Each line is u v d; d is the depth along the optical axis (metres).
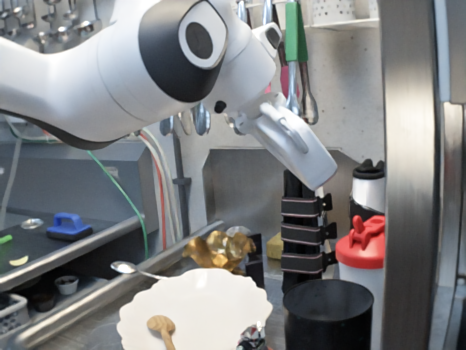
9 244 1.375
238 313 0.849
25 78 0.375
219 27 0.390
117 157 1.484
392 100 0.303
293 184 0.867
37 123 0.410
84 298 0.897
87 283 1.348
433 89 0.288
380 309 0.643
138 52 0.341
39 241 1.388
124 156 1.473
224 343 0.753
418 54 0.288
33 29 1.663
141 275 1.028
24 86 0.373
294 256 0.880
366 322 0.465
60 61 0.407
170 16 0.349
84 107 0.390
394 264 0.325
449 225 0.847
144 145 1.472
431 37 0.281
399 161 0.309
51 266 1.149
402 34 0.290
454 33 0.278
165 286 0.944
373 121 1.107
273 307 0.880
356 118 1.127
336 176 1.142
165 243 1.430
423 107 0.294
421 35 0.284
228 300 0.907
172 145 1.437
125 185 1.479
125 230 1.390
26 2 1.615
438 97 0.301
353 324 0.455
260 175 1.253
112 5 1.445
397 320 0.332
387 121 0.308
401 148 0.307
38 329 0.788
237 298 0.901
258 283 0.976
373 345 0.660
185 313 0.869
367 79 1.093
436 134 0.294
